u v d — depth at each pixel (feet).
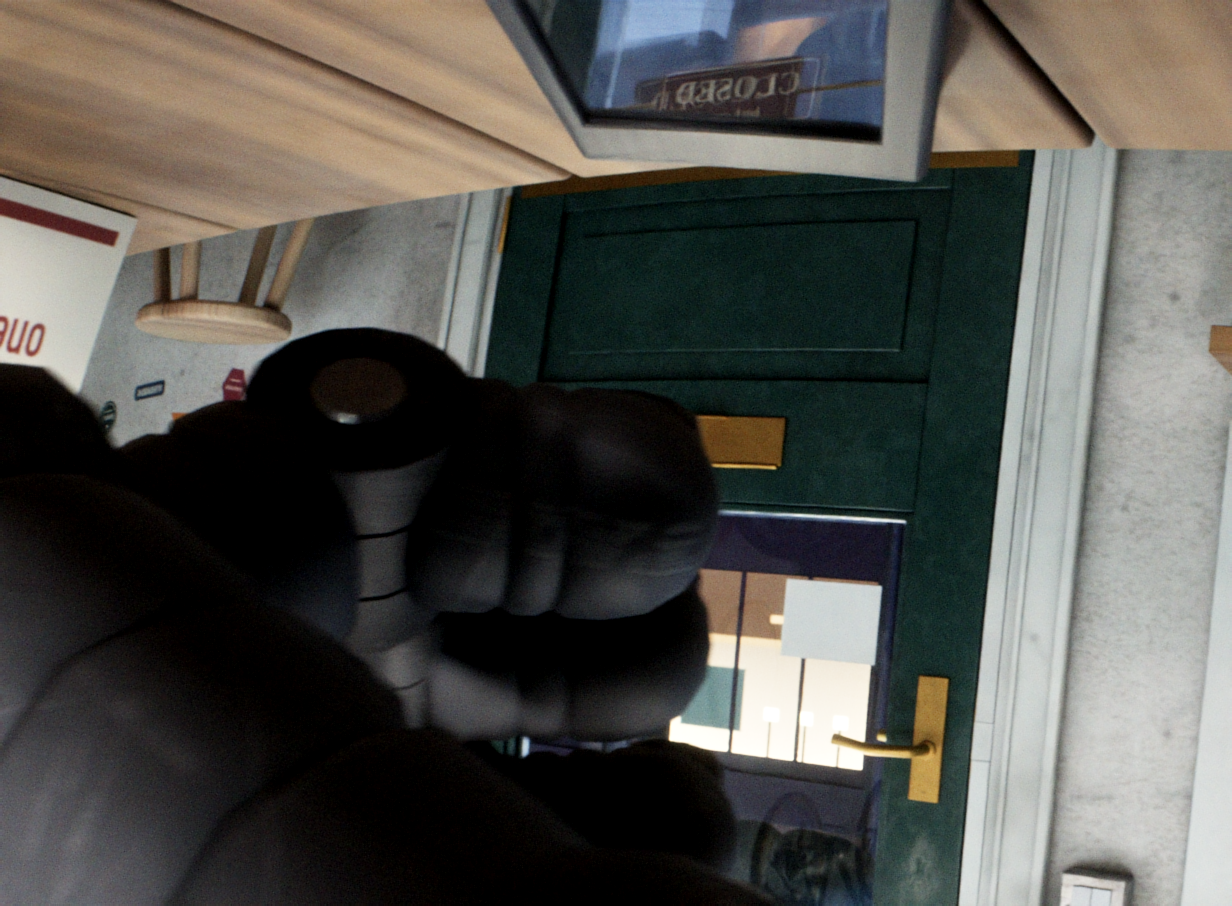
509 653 0.294
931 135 0.832
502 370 6.923
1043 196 6.079
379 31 0.770
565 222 6.818
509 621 0.293
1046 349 6.058
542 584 0.256
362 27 0.760
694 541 0.269
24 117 0.818
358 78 0.871
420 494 0.235
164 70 0.781
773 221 6.488
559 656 0.298
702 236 6.576
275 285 6.446
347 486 0.222
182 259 5.961
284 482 0.213
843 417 6.406
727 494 6.593
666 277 6.643
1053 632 6.151
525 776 0.334
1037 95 0.913
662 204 6.647
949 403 6.262
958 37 0.813
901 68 0.705
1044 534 6.131
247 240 7.470
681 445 0.265
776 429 6.480
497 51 0.827
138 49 0.732
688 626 0.314
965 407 6.243
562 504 0.250
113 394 7.924
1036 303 6.126
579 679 0.301
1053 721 6.147
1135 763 6.148
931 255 6.283
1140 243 5.979
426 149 1.041
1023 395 6.168
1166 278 5.961
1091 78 0.871
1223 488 5.963
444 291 7.014
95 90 0.794
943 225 6.258
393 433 0.230
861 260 6.356
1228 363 4.660
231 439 0.211
